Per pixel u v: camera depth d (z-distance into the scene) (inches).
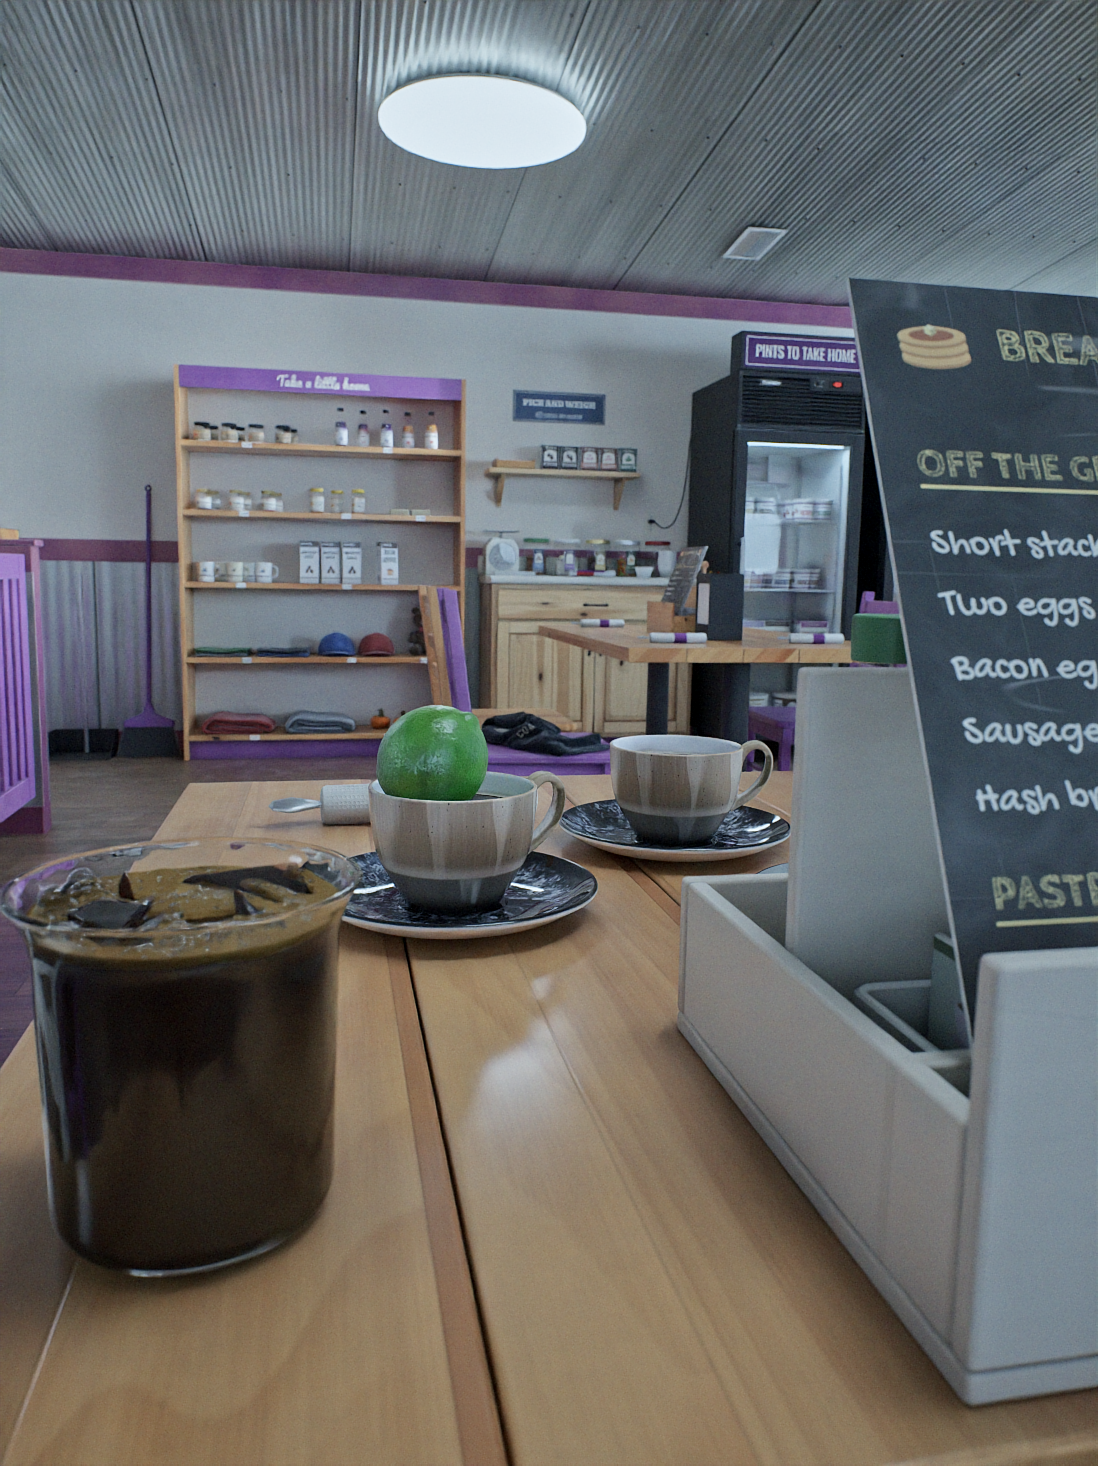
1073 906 10.92
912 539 11.78
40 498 210.32
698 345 231.73
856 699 13.10
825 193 182.52
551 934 21.33
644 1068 15.58
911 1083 10.07
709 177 176.30
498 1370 9.67
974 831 10.95
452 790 21.05
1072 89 150.49
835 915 13.42
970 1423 9.11
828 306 235.50
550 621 214.12
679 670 219.83
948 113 156.44
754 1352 9.90
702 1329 10.20
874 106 154.46
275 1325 10.15
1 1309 10.31
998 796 11.11
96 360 209.05
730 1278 10.95
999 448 12.35
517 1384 9.46
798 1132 12.52
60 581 212.58
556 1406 9.22
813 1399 9.35
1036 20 134.62
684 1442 8.86
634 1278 10.92
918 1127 9.95
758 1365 9.74
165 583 216.80
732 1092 14.58
